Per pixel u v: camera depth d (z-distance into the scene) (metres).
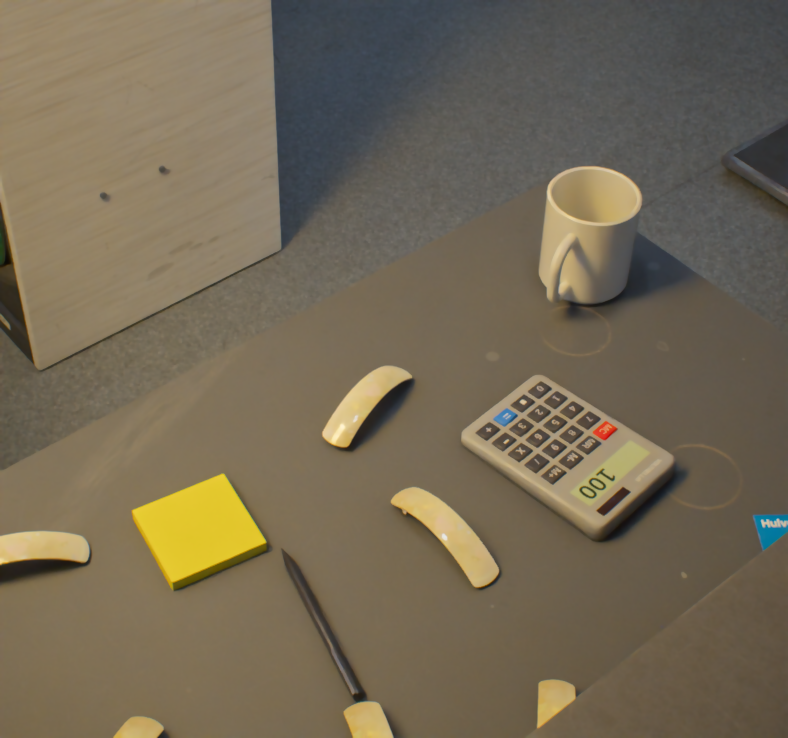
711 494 1.142
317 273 2.628
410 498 1.111
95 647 1.025
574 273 1.273
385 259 2.661
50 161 2.196
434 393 1.215
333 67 3.116
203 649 1.026
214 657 1.022
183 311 2.546
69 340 2.430
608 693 0.733
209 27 2.260
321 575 1.076
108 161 2.272
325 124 2.963
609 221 1.320
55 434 2.328
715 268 2.667
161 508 1.105
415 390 1.217
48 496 1.124
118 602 1.053
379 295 1.302
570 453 1.145
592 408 1.186
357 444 1.171
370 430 1.183
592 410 1.184
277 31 3.214
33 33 2.050
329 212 2.757
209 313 2.544
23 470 1.142
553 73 3.121
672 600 1.067
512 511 1.125
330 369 1.232
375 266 2.646
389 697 1.002
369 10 3.288
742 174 2.827
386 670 1.017
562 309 1.295
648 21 3.284
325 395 1.210
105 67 2.168
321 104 3.015
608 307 1.298
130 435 1.172
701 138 2.961
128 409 1.193
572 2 3.336
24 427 2.337
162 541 1.082
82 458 1.153
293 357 1.242
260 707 0.993
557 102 3.042
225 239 2.550
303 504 1.124
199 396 1.205
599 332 1.274
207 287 2.593
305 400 1.205
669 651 0.753
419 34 3.220
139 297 2.486
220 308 2.554
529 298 1.304
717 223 2.762
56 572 1.071
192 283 2.555
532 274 1.328
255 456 1.159
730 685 0.739
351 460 1.158
